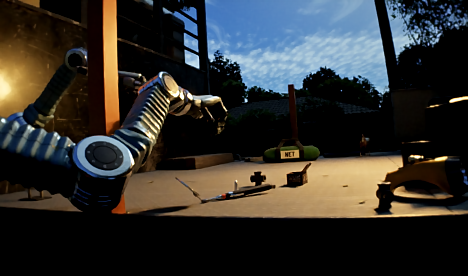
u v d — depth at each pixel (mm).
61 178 471
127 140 560
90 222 727
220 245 618
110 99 768
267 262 587
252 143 9080
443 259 487
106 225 711
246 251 601
